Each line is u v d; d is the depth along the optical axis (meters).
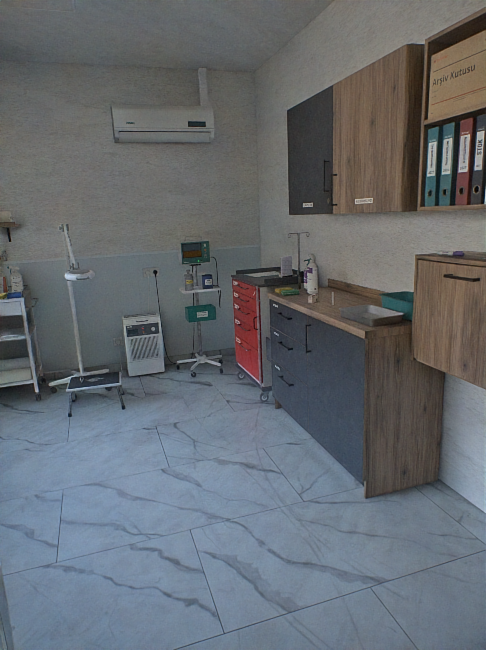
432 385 2.341
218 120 4.336
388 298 2.407
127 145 4.141
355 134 2.329
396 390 2.277
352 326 2.233
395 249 2.642
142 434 3.193
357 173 2.353
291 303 2.904
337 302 2.823
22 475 2.743
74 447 3.054
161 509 2.362
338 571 1.903
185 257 4.135
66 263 3.855
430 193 1.996
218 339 4.812
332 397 2.546
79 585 1.894
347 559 1.966
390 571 1.890
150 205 4.314
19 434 3.281
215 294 4.695
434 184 1.932
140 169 4.218
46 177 3.997
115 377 3.717
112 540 2.151
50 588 1.885
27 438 3.214
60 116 3.930
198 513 2.316
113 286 4.368
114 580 1.911
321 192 2.733
